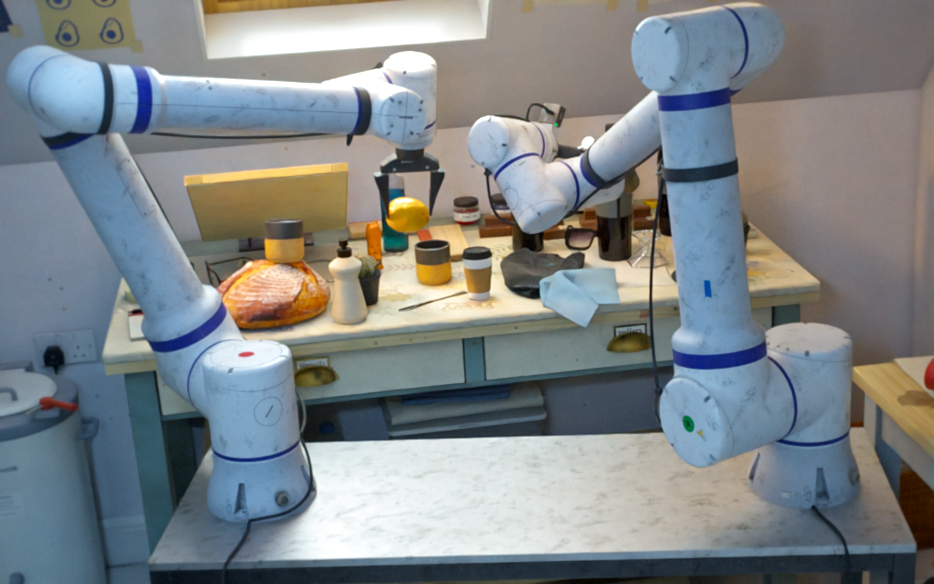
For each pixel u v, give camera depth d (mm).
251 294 3053
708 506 2643
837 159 3972
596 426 4109
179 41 3337
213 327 2745
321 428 3605
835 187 3997
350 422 3983
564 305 3120
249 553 2560
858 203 4023
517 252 3368
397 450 2926
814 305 4100
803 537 2521
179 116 2496
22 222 3665
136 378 3040
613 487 2731
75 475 3523
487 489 2747
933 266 3985
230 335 2776
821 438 2596
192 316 2721
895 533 2519
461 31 3491
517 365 3174
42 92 2402
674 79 2348
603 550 2512
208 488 2725
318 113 2629
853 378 2999
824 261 4062
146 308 2720
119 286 3403
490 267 3165
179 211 3721
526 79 3649
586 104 3773
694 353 2455
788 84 3836
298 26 3463
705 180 2392
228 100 2533
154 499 3132
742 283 2453
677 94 2371
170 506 3143
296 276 3094
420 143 2935
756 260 3352
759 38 2407
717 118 2379
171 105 2480
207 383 2634
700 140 2379
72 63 2414
